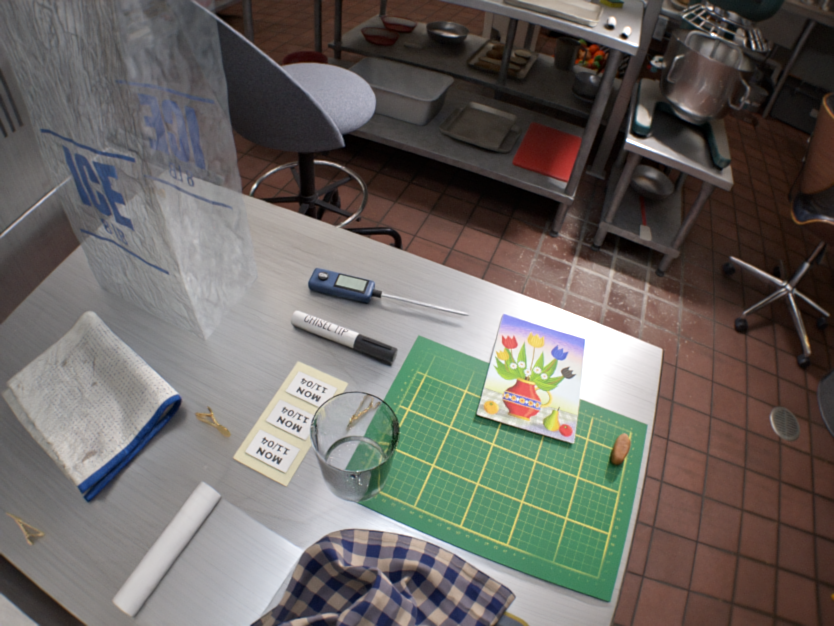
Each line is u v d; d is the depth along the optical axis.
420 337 0.629
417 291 0.681
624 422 0.572
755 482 1.447
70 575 0.401
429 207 2.175
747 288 2.054
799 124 3.345
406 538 0.470
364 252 0.719
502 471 0.524
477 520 0.488
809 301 1.854
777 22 2.871
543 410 0.573
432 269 0.709
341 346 0.614
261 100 1.102
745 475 1.464
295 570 0.415
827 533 1.324
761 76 3.592
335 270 0.693
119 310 0.616
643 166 2.179
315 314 0.641
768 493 1.420
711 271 2.098
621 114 2.197
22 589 0.446
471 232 2.095
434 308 0.654
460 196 2.245
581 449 0.547
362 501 0.491
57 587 0.391
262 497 0.486
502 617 0.426
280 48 3.175
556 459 0.537
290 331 0.621
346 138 2.475
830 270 2.231
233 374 0.574
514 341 0.637
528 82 2.549
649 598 1.207
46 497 0.446
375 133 2.125
